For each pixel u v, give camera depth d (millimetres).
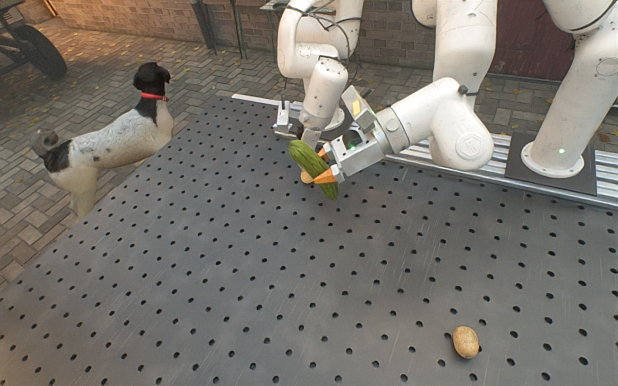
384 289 681
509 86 2548
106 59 4189
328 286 703
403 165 915
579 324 584
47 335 730
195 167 1045
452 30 480
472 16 468
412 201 825
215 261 790
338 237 785
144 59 4010
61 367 670
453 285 665
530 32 2370
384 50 2963
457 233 744
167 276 781
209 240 836
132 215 939
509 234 724
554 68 2443
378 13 2763
